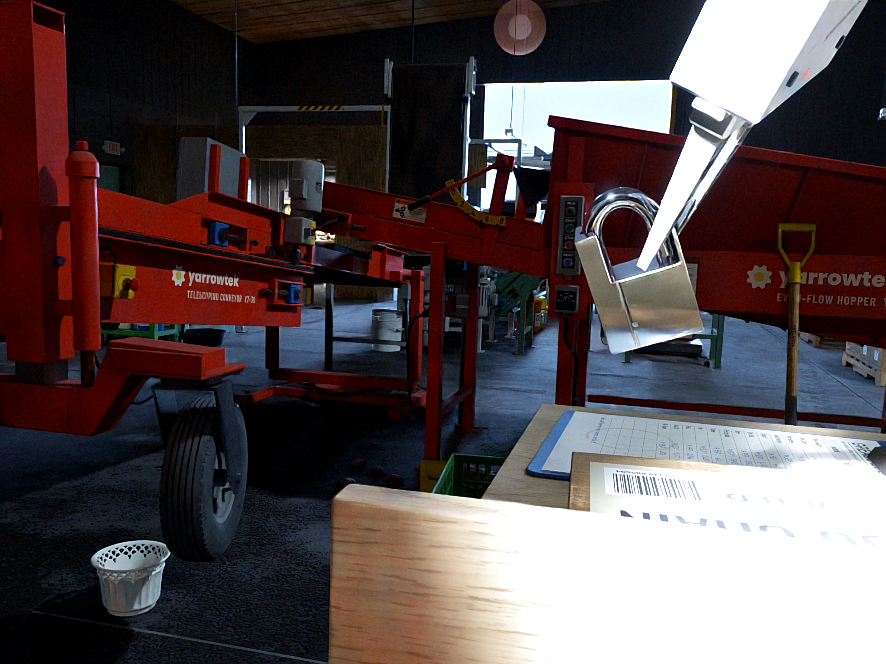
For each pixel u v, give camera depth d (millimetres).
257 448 3802
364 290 12485
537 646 253
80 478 3275
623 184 3046
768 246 3048
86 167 1783
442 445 3967
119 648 1976
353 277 4408
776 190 2850
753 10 278
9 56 1771
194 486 1736
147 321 2494
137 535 2693
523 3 14135
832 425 4731
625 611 244
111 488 3163
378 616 267
